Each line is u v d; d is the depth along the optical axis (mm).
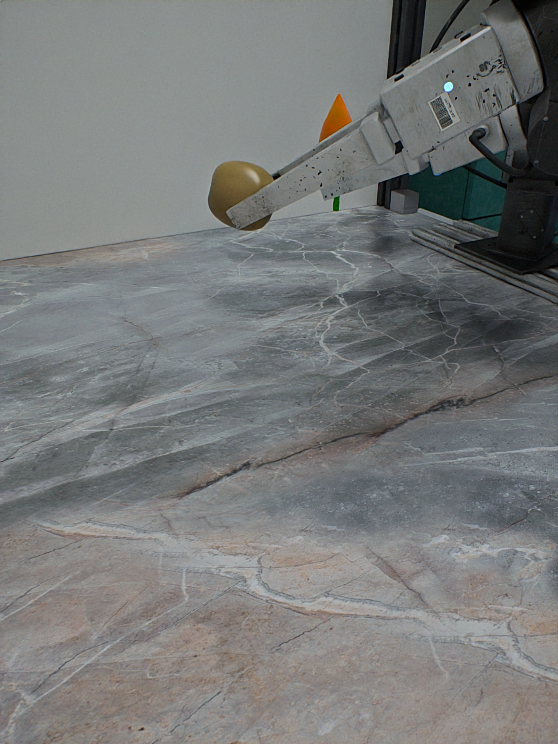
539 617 361
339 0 959
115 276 842
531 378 604
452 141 558
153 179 948
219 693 320
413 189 1577
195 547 409
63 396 573
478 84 341
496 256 839
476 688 323
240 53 924
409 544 412
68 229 921
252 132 989
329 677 328
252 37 922
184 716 309
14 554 403
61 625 356
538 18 330
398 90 350
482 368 621
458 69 339
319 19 958
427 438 516
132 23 837
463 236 939
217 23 889
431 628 355
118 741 299
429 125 356
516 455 496
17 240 893
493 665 334
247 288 805
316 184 382
